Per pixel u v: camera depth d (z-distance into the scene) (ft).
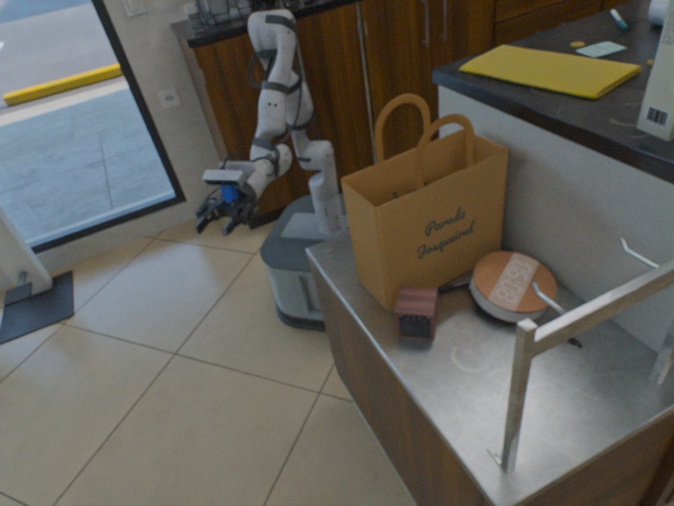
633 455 2.672
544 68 3.052
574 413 2.385
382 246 2.765
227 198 3.503
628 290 1.767
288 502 4.236
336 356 4.411
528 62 3.172
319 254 3.697
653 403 2.364
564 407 2.418
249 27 3.887
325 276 3.503
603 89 2.683
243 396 5.191
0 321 6.865
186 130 7.404
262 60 4.083
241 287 6.619
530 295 2.851
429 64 7.217
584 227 2.710
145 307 6.607
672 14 2.023
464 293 3.136
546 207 2.930
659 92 2.191
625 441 2.470
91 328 6.444
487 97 3.025
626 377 2.494
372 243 2.858
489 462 2.262
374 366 3.186
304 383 5.198
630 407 2.366
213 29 5.876
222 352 5.736
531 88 2.924
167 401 5.301
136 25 6.412
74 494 4.620
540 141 2.763
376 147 2.899
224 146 6.598
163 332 6.164
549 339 1.691
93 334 6.344
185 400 5.272
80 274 7.465
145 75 6.768
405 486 3.800
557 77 2.912
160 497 4.458
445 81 3.364
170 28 6.596
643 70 2.869
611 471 2.654
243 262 7.054
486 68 3.216
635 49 3.136
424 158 3.126
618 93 2.688
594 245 2.694
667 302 2.401
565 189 2.730
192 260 7.293
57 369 5.949
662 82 2.161
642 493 3.262
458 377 2.648
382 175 3.032
